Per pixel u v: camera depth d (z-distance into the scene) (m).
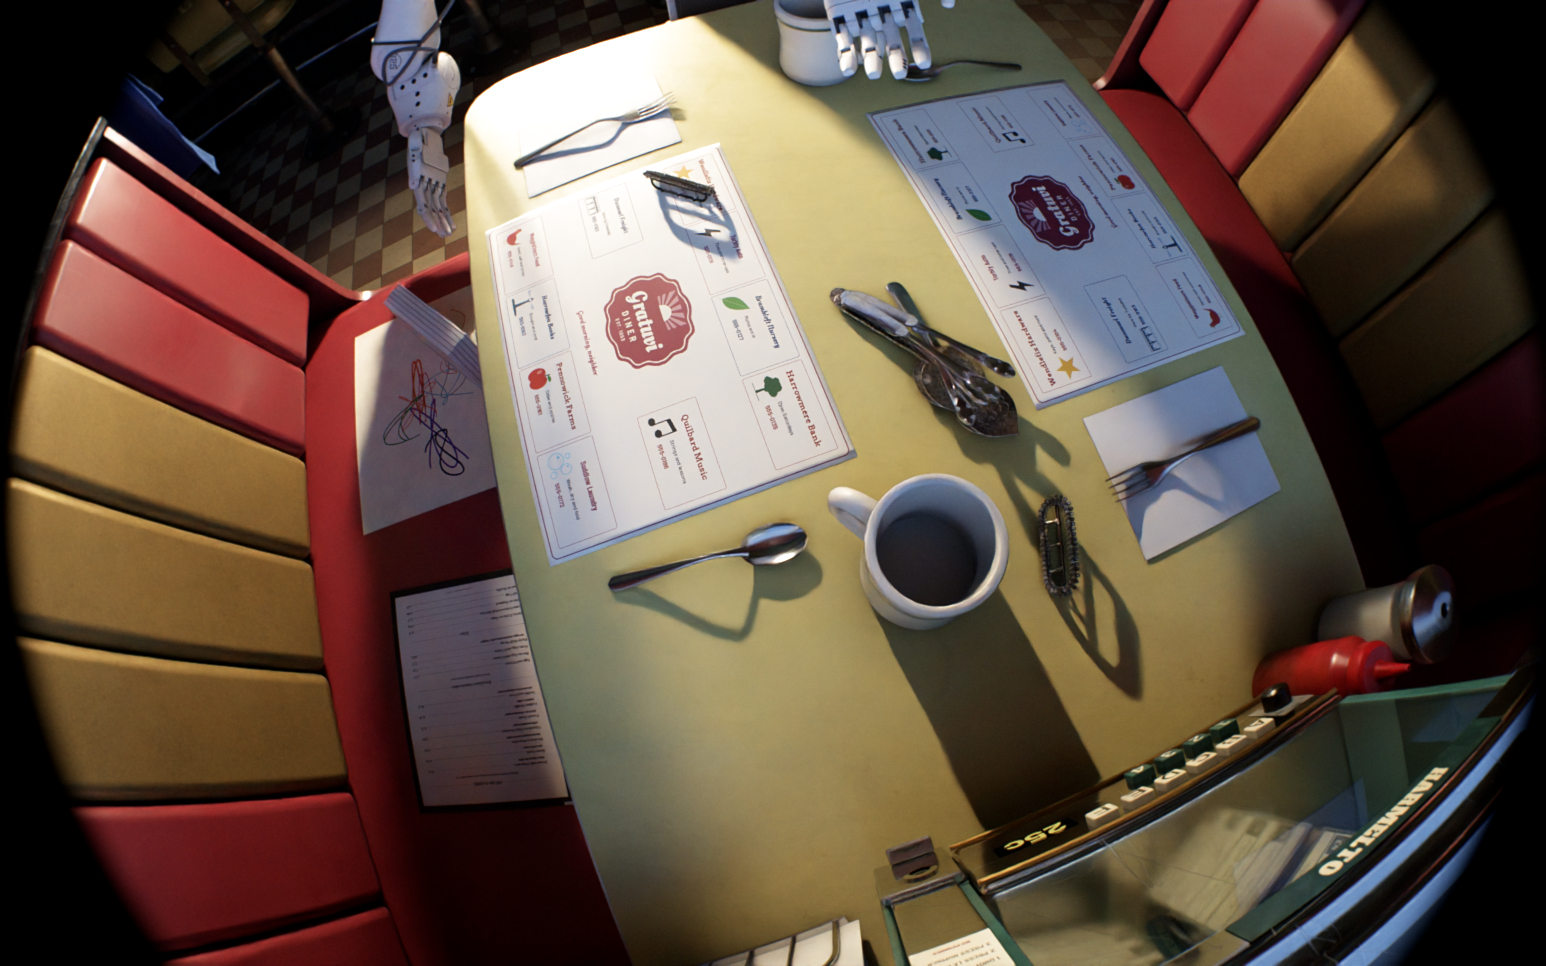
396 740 0.770
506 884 0.712
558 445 0.551
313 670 0.721
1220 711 0.454
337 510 0.866
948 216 0.590
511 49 1.747
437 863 0.721
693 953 0.433
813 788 0.465
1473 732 0.150
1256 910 0.152
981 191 0.597
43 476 0.367
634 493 0.535
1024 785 0.454
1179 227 0.578
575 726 0.487
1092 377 0.538
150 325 0.549
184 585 0.539
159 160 0.646
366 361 0.932
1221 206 0.920
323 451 0.895
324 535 0.857
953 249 0.580
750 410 0.548
